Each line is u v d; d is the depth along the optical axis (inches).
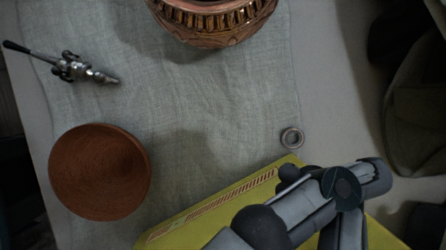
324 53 10.39
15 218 22.70
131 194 10.56
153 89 10.74
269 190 8.73
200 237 8.25
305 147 11.11
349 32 10.23
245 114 10.86
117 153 10.94
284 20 10.09
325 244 2.98
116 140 10.63
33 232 48.37
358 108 10.76
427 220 10.47
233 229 2.76
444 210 10.44
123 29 10.33
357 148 11.07
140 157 10.60
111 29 10.34
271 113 10.83
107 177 11.06
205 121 10.95
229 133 11.02
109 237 12.00
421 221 10.58
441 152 10.38
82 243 12.08
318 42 10.32
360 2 10.02
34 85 10.83
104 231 11.95
